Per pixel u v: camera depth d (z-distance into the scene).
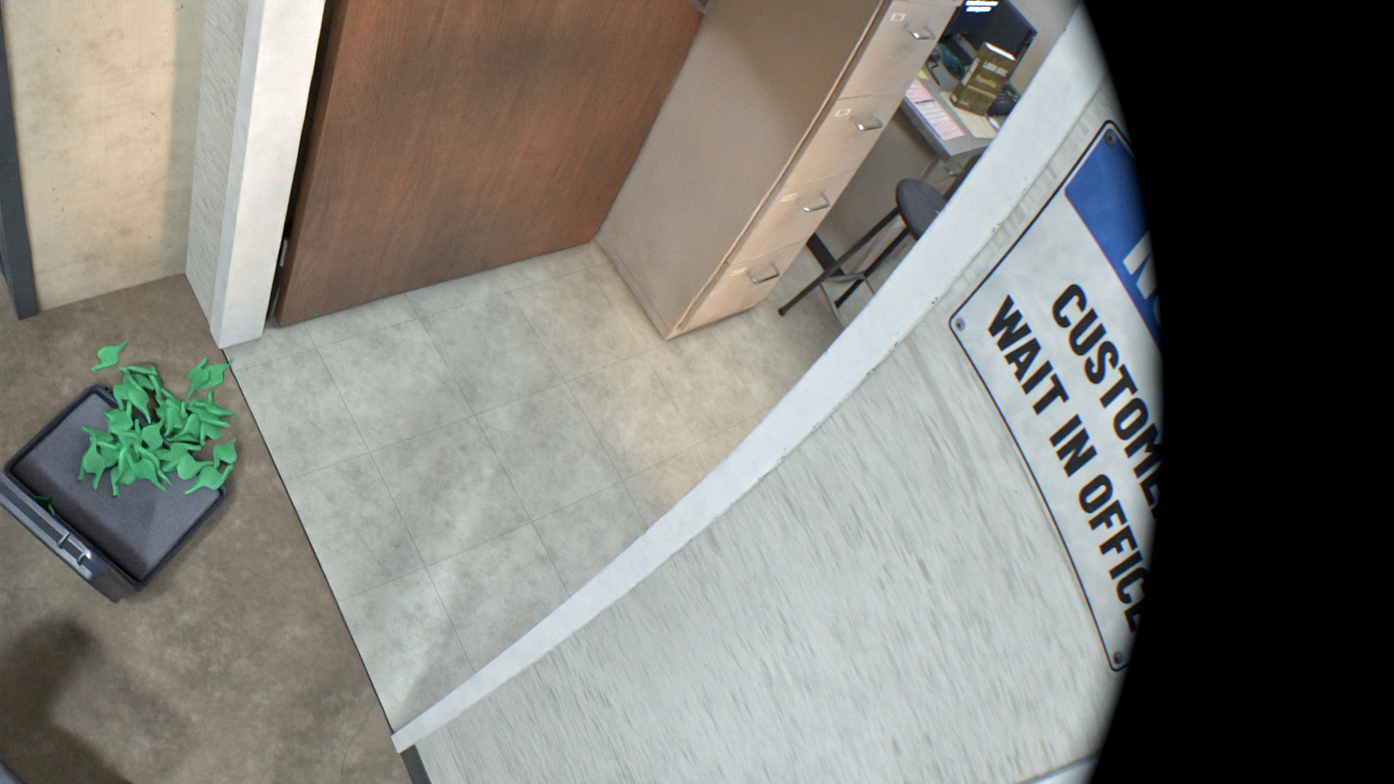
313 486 2.052
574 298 2.362
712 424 2.160
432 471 2.076
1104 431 0.306
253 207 1.826
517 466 2.086
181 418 2.084
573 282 2.392
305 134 2.065
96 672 1.822
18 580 1.921
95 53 1.669
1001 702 0.405
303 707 1.789
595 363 2.250
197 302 2.310
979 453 0.423
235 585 1.927
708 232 2.007
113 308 2.294
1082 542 0.329
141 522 1.916
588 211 2.312
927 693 0.487
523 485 2.060
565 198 2.214
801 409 0.596
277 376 2.202
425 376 2.213
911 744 0.503
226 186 1.864
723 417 2.172
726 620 0.744
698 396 2.206
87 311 2.288
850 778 0.578
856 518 0.559
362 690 1.808
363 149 1.792
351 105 1.669
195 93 1.846
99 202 2.030
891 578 0.525
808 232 2.023
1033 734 0.369
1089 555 0.323
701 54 1.822
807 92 1.536
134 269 2.278
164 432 2.079
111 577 1.595
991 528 0.417
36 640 1.853
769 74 1.630
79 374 2.192
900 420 0.498
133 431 2.004
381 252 2.136
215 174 1.908
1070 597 0.341
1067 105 0.283
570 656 1.050
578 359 2.255
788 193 1.764
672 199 2.106
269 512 2.017
